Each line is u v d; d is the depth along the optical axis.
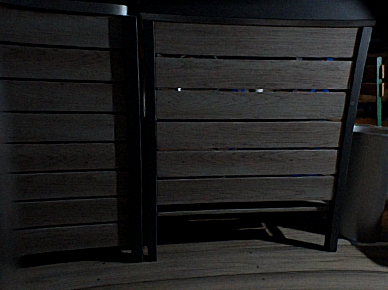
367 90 1.521
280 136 1.057
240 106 1.010
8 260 0.168
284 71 1.001
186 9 0.908
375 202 1.228
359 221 1.256
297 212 1.523
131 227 1.059
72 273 1.044
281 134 1.055
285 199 1.121
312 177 1.114
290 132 1.058
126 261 1.104
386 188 1.235
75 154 0.981
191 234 1.287
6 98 0.915
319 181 1.122
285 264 1.109
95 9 0.876
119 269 1.061
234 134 1.032
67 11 0.880
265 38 0.966
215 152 1.039
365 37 1.004
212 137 1.024
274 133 1.051
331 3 0.962
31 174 0.979
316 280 1.035
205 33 0.937
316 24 0.972
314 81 1.024
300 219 1.451
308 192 1.127
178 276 1.028
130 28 0.900
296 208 1.157
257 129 1.039
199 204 1.156
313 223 1.418
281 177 1.098
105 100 0.952
